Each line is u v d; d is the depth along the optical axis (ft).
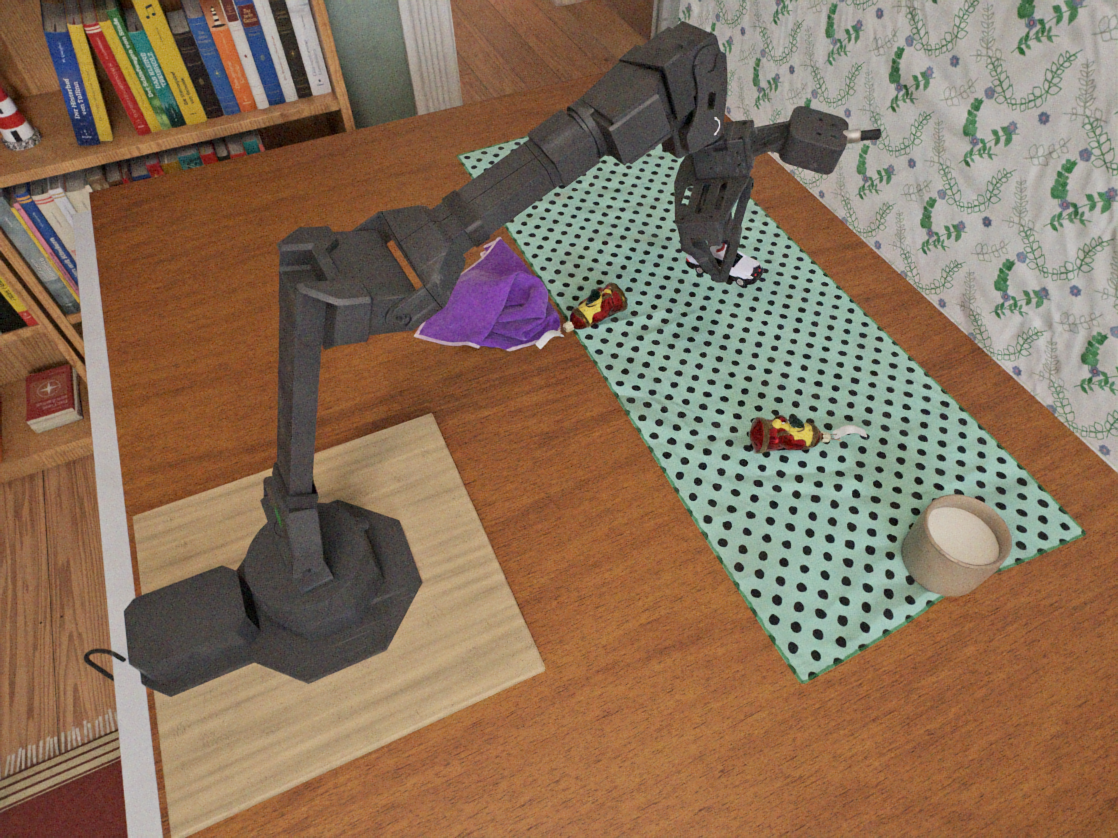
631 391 3.393
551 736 2.476
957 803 2.360
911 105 3.473
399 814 2.330
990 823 2.326
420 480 3.039
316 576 2.413
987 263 3.384
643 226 4.125
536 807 2.345
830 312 3.718
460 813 2.333
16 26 4.901
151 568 2.790
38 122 5.004
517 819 2.324
